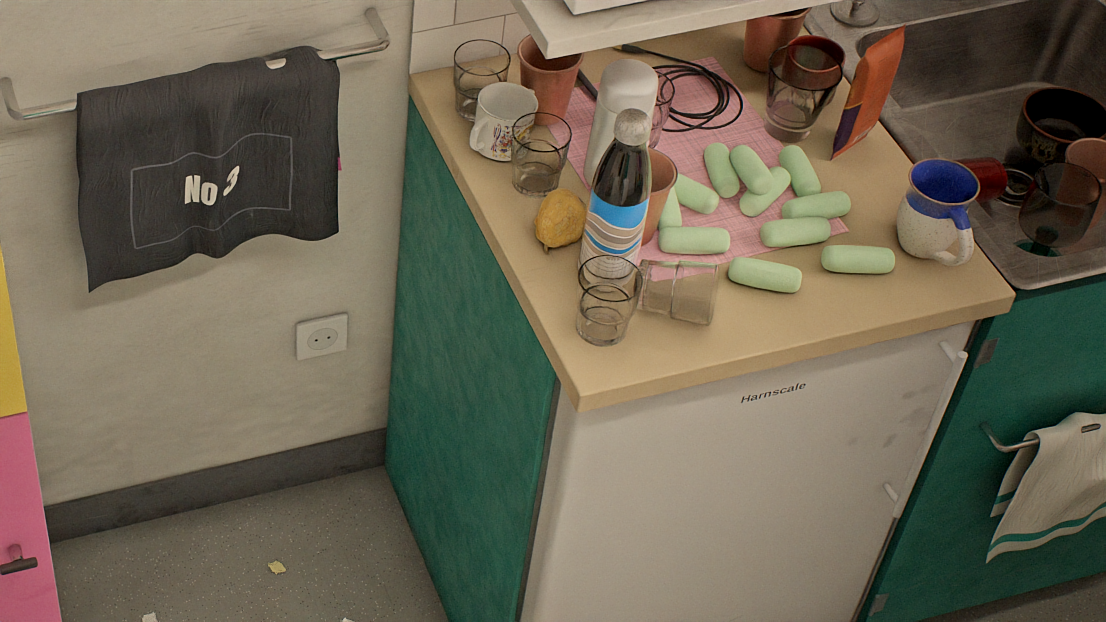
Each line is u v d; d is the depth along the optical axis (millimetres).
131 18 2322
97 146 2328
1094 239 2475
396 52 2486
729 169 2312
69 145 2446
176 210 2447
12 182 2466
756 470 2376
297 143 2407
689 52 2529
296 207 2501
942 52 2614
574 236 2237
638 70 2227
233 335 2814
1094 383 2435
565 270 2242
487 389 2457
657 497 2358
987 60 2650
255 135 2410
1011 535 2569
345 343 2885
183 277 2690
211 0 2336
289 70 2335
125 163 2368
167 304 2723
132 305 2704
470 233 2387
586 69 2509
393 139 2603
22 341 2696
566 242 2250
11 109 2290
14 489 2158
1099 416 2428
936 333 2260
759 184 2258
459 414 2617
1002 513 2627
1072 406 2463
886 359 2272
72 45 2327
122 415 2879
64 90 2376
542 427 2269
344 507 3093
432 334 2671
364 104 2539
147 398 2866
